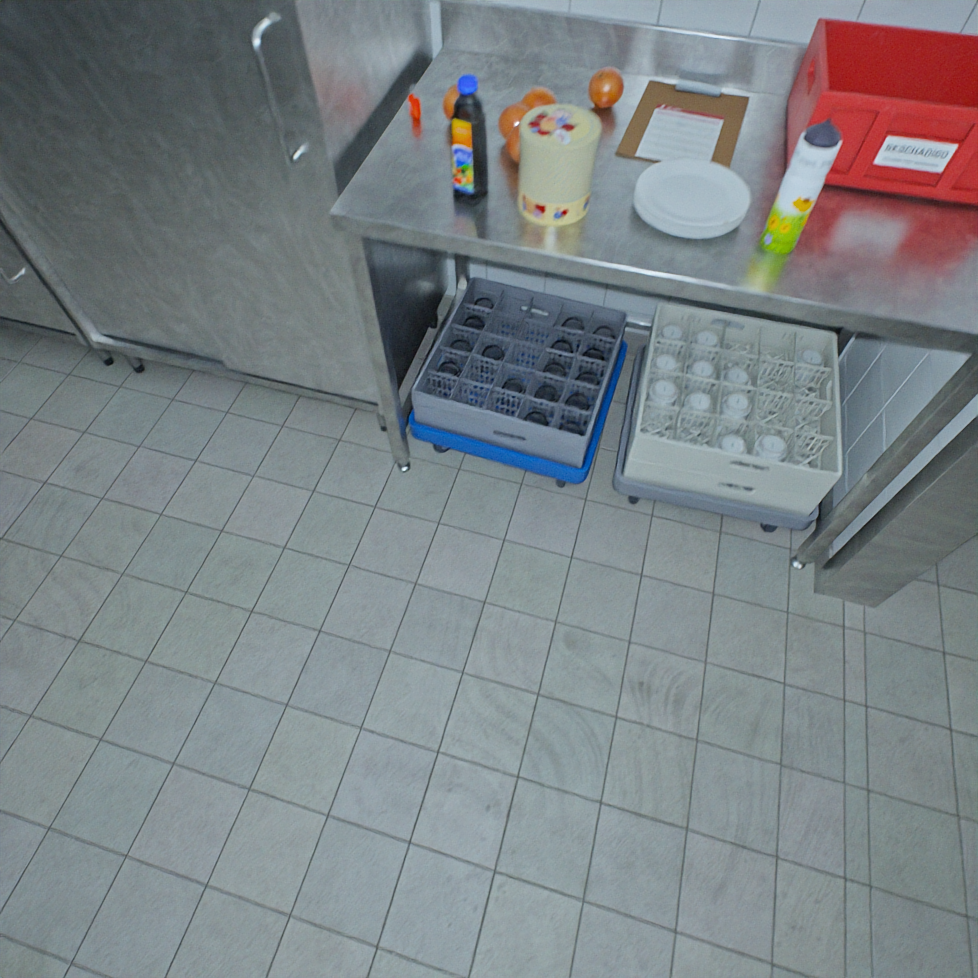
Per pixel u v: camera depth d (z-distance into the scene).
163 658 1.670
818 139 0.989
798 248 1.165
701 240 1.177
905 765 1.537
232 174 1.339
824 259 1.149
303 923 1.368
